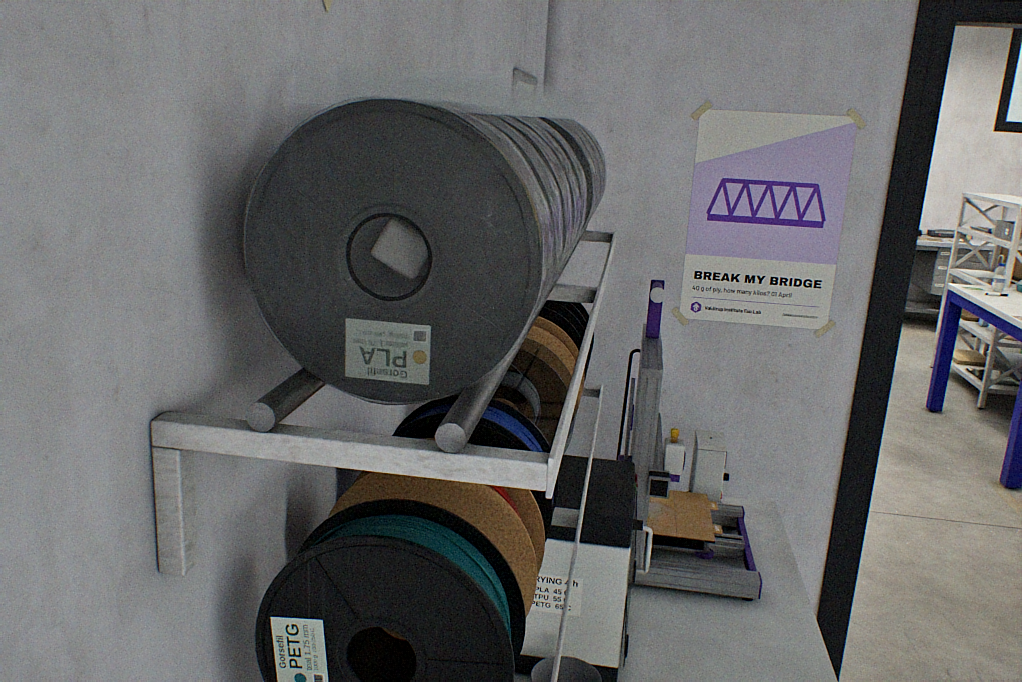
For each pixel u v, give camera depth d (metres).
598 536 1.380
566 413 0.581
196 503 0.609
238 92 0.615
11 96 0.396
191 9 0.543
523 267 0.546
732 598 1.754
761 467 2.577
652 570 1.754
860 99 2.285
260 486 0.718
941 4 2.197
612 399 2.595
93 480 0.486
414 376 0.575
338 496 0.925
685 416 2.573
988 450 5.263
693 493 2.009
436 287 0.556
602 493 1.452
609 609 1.410
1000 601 3.534
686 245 2.447
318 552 0.619
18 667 0.437
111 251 0.483
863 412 2.482
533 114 1.065
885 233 2.351
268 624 0.642
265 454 0.529
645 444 1.689
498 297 0.553
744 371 2.513
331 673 0.645
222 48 0.586
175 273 0.553
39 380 0.433
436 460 0.513
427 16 1.106
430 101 1.161
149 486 0.545
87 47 0.446
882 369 2.447
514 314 0.554
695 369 2.533
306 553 0.620
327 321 0.575
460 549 0.651
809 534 2.607
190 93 0.551
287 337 0.581
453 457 0.511
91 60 0.450
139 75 0.494
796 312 2.447
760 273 2.435
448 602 0.615
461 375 0.570
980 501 4.508
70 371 0.457
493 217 0.541
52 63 0.421
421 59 1.096
